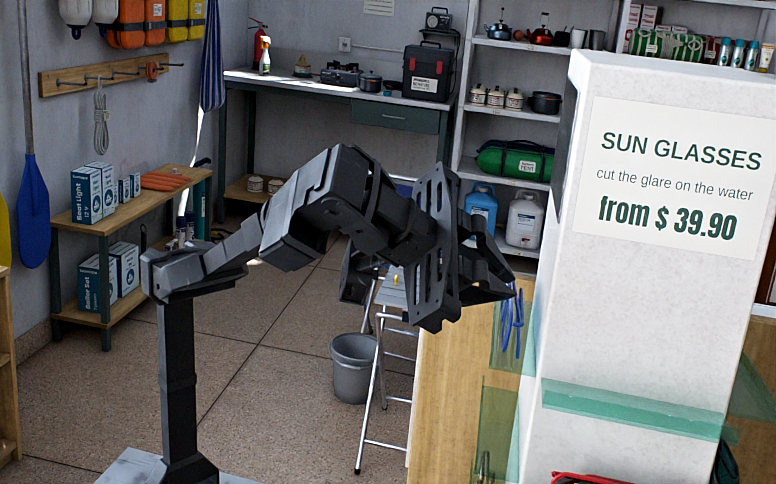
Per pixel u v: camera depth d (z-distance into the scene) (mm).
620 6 4420
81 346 3056
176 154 4072
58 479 2277
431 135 4868
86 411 2628
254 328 3376
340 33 4808
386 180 623
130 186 3303
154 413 2661
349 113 4941
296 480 2393
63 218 2966
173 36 3581
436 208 648
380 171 606
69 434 2494
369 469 2488
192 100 4190
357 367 2759
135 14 3194
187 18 3709
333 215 583
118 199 3271
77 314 3051
